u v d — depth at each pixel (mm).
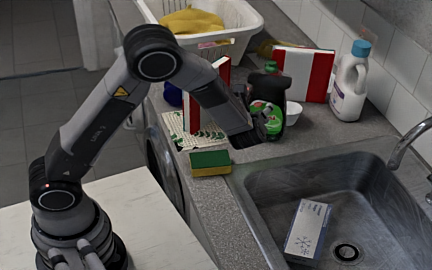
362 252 1301
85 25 2877
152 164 2009
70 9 3772
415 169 1321
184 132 1405
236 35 1491
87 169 892
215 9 1811
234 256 1093
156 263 1193
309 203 1381
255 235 1136
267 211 1405
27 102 2861
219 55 1571
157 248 1228
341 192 1470
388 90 1447
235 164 1318
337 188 1461
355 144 1389
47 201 908
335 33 1657
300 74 1456
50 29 3525
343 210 1416
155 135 1737
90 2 2793
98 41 3000
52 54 3267
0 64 3161
